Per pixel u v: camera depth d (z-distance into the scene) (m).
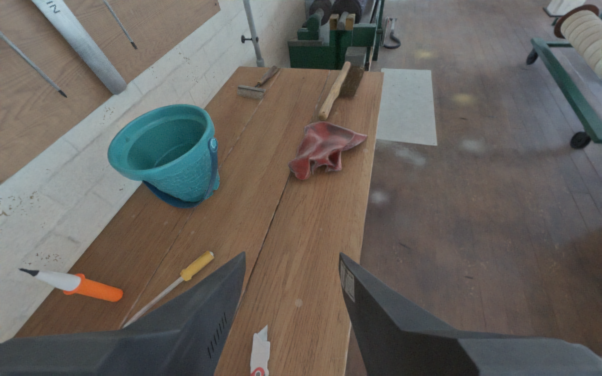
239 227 0.546
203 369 0.077
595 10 1.892
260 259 0.494
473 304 1.143
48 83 0.430
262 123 0.774
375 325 0.079
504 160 1.639
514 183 1.520
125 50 0.551
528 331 1.058
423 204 1.500
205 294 0.080
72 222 0.523
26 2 0.387
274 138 0.722
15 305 0.453
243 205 0.583
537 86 2.082
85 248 0.558
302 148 0.658
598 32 1.701
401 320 0.068
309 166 0.587
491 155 1.677
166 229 0.564
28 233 0.454
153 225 0.576
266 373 0.368
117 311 0.462
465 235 1.351
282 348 0.396
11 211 0.426
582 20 1.844
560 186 1.472
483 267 1.238
